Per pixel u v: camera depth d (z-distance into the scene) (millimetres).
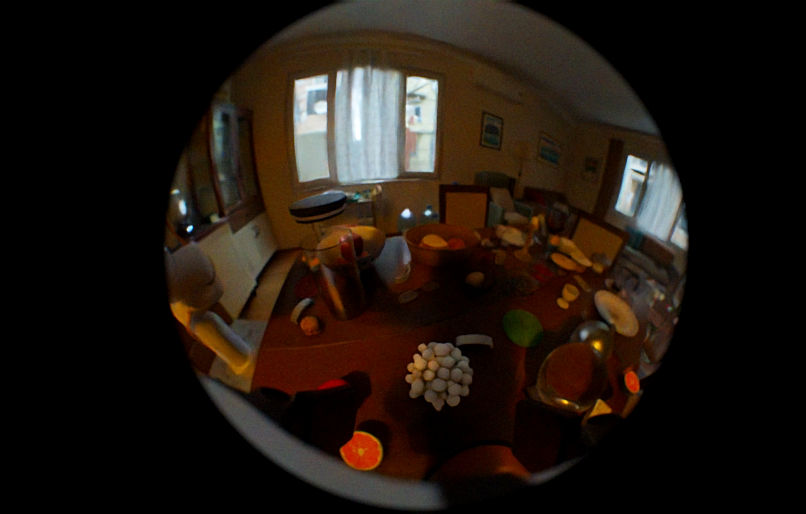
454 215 990
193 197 507
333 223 1955
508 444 93
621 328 237
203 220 643
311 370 208
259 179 1278
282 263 1631
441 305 379
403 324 327
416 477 85
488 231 784
